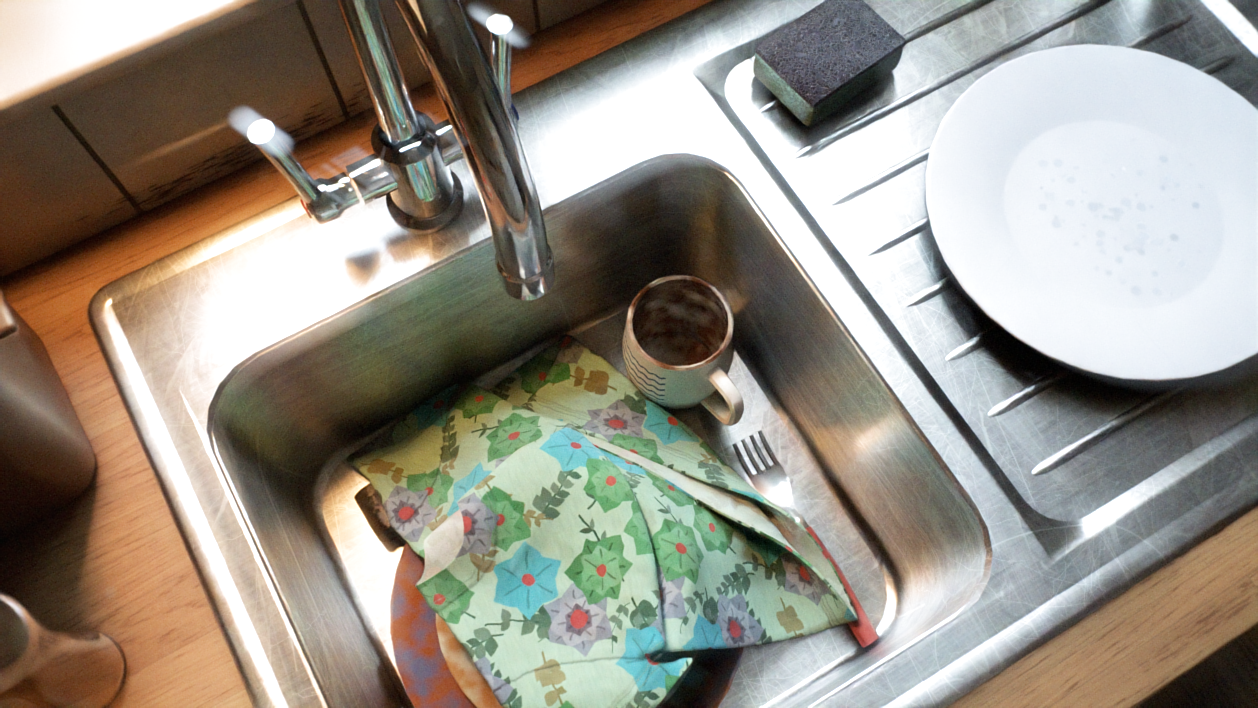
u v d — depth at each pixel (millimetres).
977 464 680
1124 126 774
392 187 698
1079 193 753
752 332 862
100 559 659
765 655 803
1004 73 776
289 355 727
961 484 675
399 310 753
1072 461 687
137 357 707
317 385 774
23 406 579
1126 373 685
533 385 881
